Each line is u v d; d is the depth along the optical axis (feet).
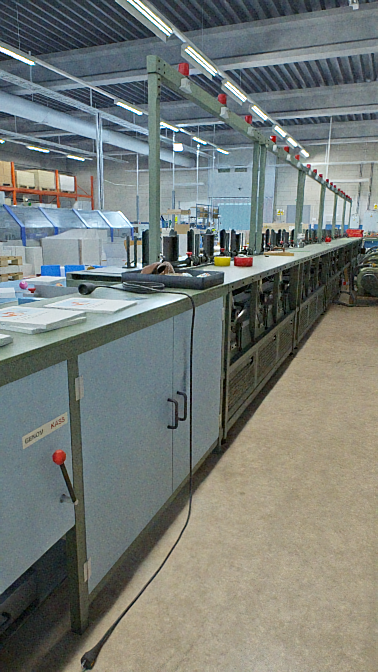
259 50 29.518
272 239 16.882
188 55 26.524
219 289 6.948
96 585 4.564
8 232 28.891
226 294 7.286
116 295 5.865
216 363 7.307
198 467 7.093
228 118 10.656
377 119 54.705
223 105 10.272
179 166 72.434
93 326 4.069
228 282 7.383
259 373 10.487
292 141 53.313
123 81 33.972
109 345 4.316
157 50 32.070
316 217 66.088
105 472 4.492
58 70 30.667
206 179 71.187
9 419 3.224
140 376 4.953
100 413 4.297
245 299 14.093
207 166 70.696
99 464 4.375
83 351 3.878
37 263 28.684
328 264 20.840
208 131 62.795
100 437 4.341
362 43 26.941
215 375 7.323
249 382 9.722
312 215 66.243
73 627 4.420
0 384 3.050
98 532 4.490
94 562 4.480
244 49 29.855
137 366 4.867
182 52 25.797
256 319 10.563
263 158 14.013
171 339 5.591
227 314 7.739
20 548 3.473
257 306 10.403
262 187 14.206
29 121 55.656
